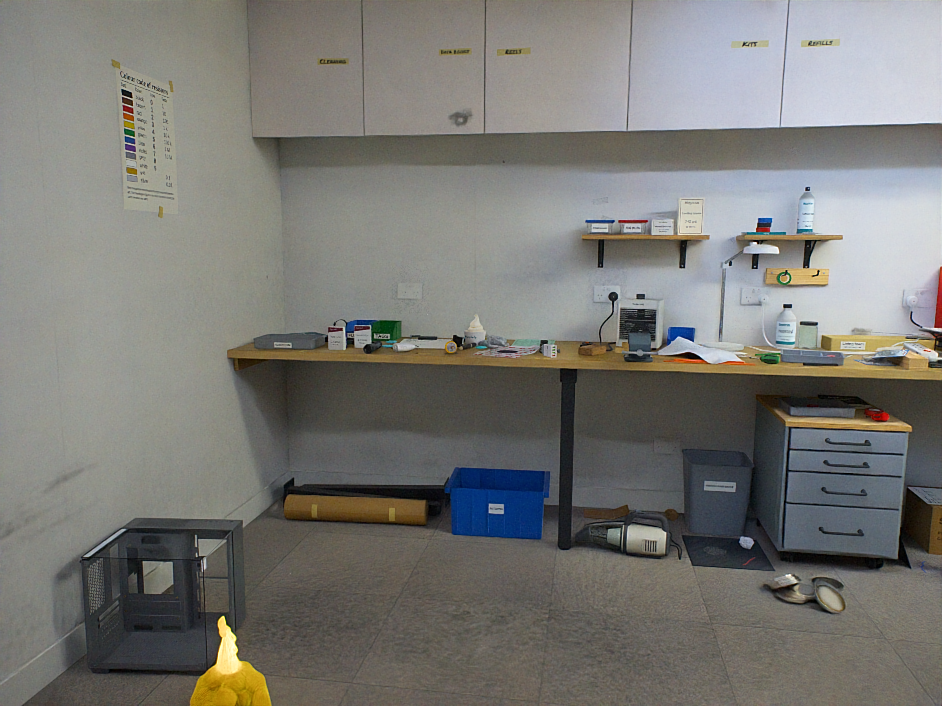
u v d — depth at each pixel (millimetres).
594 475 3349
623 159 3138
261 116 3078
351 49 2981
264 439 3299
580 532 2899
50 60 1959
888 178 2989
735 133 3055
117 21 2224
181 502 2641
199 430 2746
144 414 2406
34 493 1943
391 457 3492
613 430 3306
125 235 2283
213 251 2810
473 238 3286
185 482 2663
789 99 2752
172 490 2581
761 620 2359
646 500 3315
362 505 3119
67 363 2048
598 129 2873
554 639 2232
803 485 2674
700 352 2729
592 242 3206
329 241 3392
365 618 2350
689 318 3187
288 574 2661
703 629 2299
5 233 1824
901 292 3041
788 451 2749
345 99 3013
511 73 2896
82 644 2131
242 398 3078
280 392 3454
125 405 2306
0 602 1846
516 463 3399
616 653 2159
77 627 2109
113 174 2220
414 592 2527
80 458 2112
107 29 2180
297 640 2219
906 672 2085
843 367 2594
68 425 2060
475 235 3283
